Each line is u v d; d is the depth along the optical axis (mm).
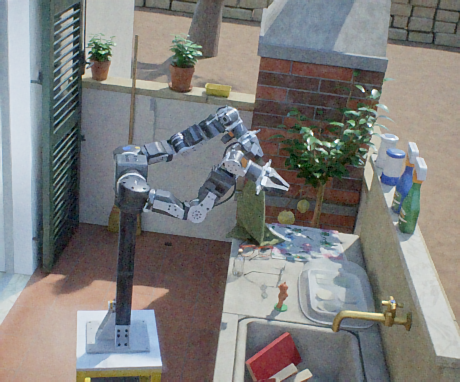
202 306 3817
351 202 3338
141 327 2782
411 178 2225
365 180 3210
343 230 3403
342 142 2800
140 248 4317
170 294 3889
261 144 3243
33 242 3855
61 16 3822
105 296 3798
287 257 2662
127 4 5609
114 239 4382
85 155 4336
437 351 1594
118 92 4149
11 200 3694
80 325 2764
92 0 4459
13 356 3262
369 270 2596
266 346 2224
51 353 3313
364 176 3251
